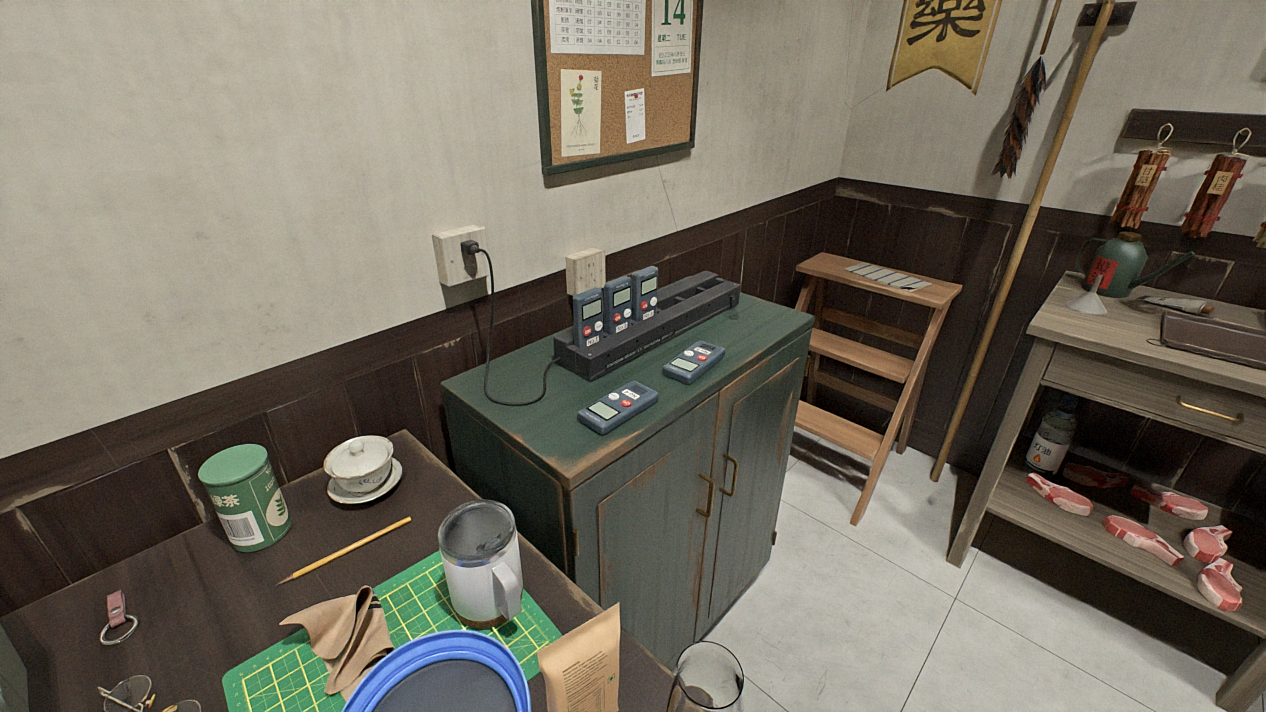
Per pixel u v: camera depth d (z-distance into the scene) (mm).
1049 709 1268
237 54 645
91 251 610
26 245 573
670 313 1094
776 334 1118
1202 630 1438
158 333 678
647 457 876
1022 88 1464
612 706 498
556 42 934
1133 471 1632
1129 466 1635
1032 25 1460
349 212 794
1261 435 1071
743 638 1425
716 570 1266
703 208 1424
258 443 809
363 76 749
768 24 1367
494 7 849
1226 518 1454
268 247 734
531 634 615
